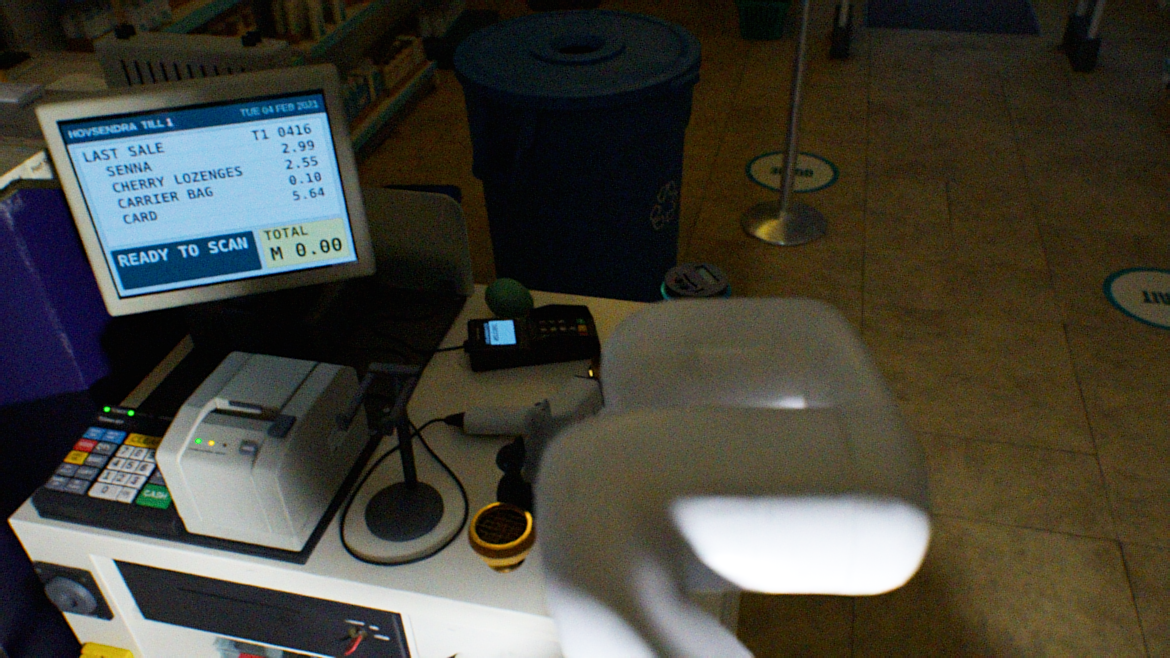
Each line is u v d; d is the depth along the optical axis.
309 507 1.069
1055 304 3.071
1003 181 3.748
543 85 2.420
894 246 3.385
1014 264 3.268
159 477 1.119
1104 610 2.126
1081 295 3.107
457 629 1.053
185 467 1.015
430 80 4.630
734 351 0.498
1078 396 2.708
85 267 1.238
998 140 4.041
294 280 1.154
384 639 1.095
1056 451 2.534
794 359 0.496
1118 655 2.034
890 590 2.188
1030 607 2.139
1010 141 4.030
